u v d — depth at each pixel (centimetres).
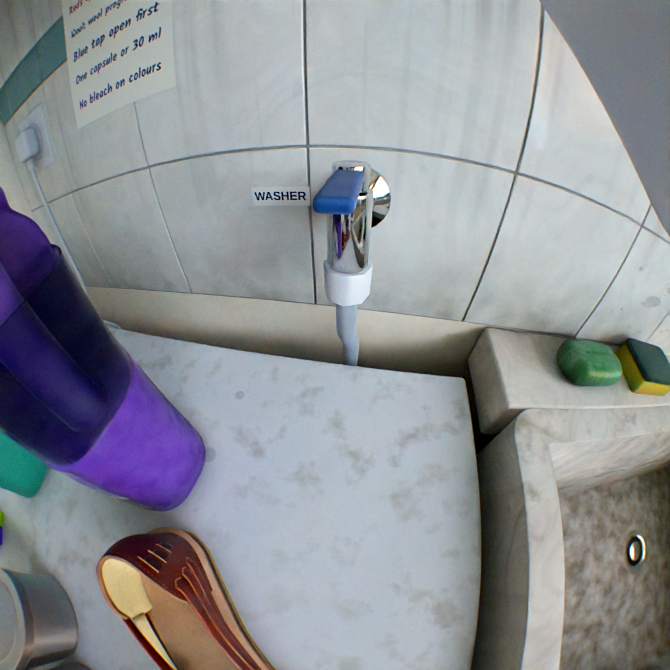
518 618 8.2
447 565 13.3
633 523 21.7
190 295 30.3
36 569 7.4
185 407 22.3
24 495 11.1
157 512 15.2
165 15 8.0
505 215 17.2
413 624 10.4
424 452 19.8
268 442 20.4
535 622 7.1
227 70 12.3
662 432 14.5
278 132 15.8
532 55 8.3
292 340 33.2
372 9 8.7
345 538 15.2
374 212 18.4
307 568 13.7
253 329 32.9
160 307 33.0
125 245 24.8
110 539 12.6
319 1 8.5
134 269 27.4
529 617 7.6
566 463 19.8
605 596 14.4
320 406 23.0
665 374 16.0
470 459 19.0
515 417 20.4
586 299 20.3
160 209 21.3
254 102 14.2
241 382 24.6
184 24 9.1
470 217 18.1
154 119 14.8
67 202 20.6
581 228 15.8
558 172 13.6
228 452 19.6
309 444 20.4
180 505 16.0
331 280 17.0
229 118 15.1
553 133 11.7
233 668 6.9
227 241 23.2
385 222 19.9
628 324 20.6
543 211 16.0
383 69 11.8
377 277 23.8
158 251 25.0
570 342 20.7
